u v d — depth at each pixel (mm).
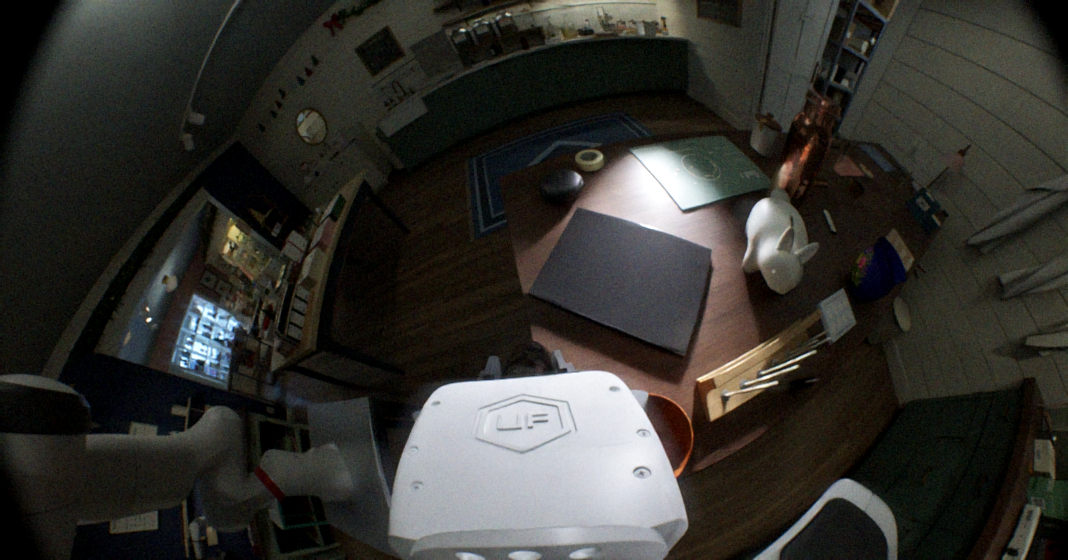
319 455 328
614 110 2098
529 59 1628
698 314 306
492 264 1606
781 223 208
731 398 240
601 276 353
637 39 1409
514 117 2270
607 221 387
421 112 1836
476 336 1435
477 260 1653
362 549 896
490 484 57
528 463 66
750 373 242
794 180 211
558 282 366
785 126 1276
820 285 244
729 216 346
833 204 272
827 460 507
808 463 576
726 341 280
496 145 2247
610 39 1421
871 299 151
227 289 2040
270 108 881
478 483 57
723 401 242
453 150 2485
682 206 373
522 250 418
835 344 200
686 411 263
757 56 716
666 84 1958
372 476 357
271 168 1564
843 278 223
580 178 420
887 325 412
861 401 509
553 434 81
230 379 1070
